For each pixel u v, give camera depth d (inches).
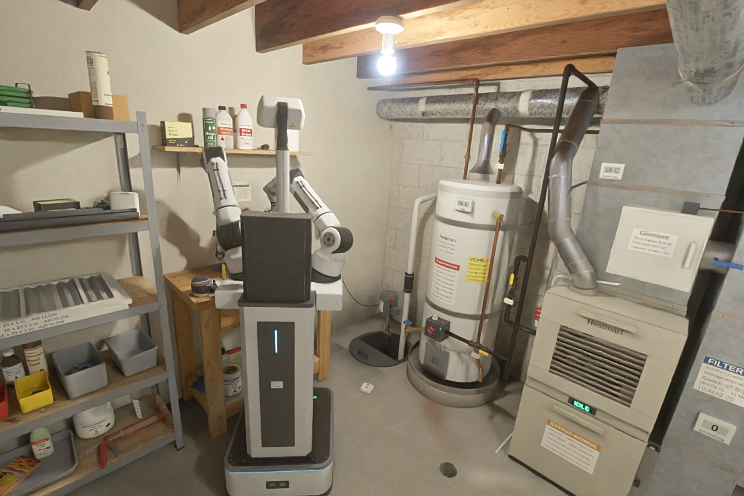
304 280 51.74
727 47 28.06
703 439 54.00
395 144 120.84
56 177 59.90
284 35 71.40
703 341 52.24
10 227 46.70
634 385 59.88
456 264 83.78
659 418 64.55
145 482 64.88
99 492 62.24
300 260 50.77
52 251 61.90
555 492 68.76
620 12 44.50
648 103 56.91
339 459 73.12
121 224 55.37
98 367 59.37
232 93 78.20
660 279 55.19
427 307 93.88
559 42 65.65
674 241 53.21
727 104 50.59
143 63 64.97
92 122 49.65
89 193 63.84
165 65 67.61
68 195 61.69
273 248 49.84
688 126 54.03
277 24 72.42
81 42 57.94
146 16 63.49
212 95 75.25
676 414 55.99
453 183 81.44
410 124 115.18
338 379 98.32
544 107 74.51
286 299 52.31
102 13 58.95
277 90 85.82
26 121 44.67
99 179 64.43
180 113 71.61
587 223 66.13
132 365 64.08
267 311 51.89
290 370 55.12
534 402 69.53
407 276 107.86
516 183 94.56
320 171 101.50
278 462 59.74
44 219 49.06
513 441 74.17
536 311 69.12
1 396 56.50
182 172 74.66
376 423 83.51
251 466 58.63
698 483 55.20
